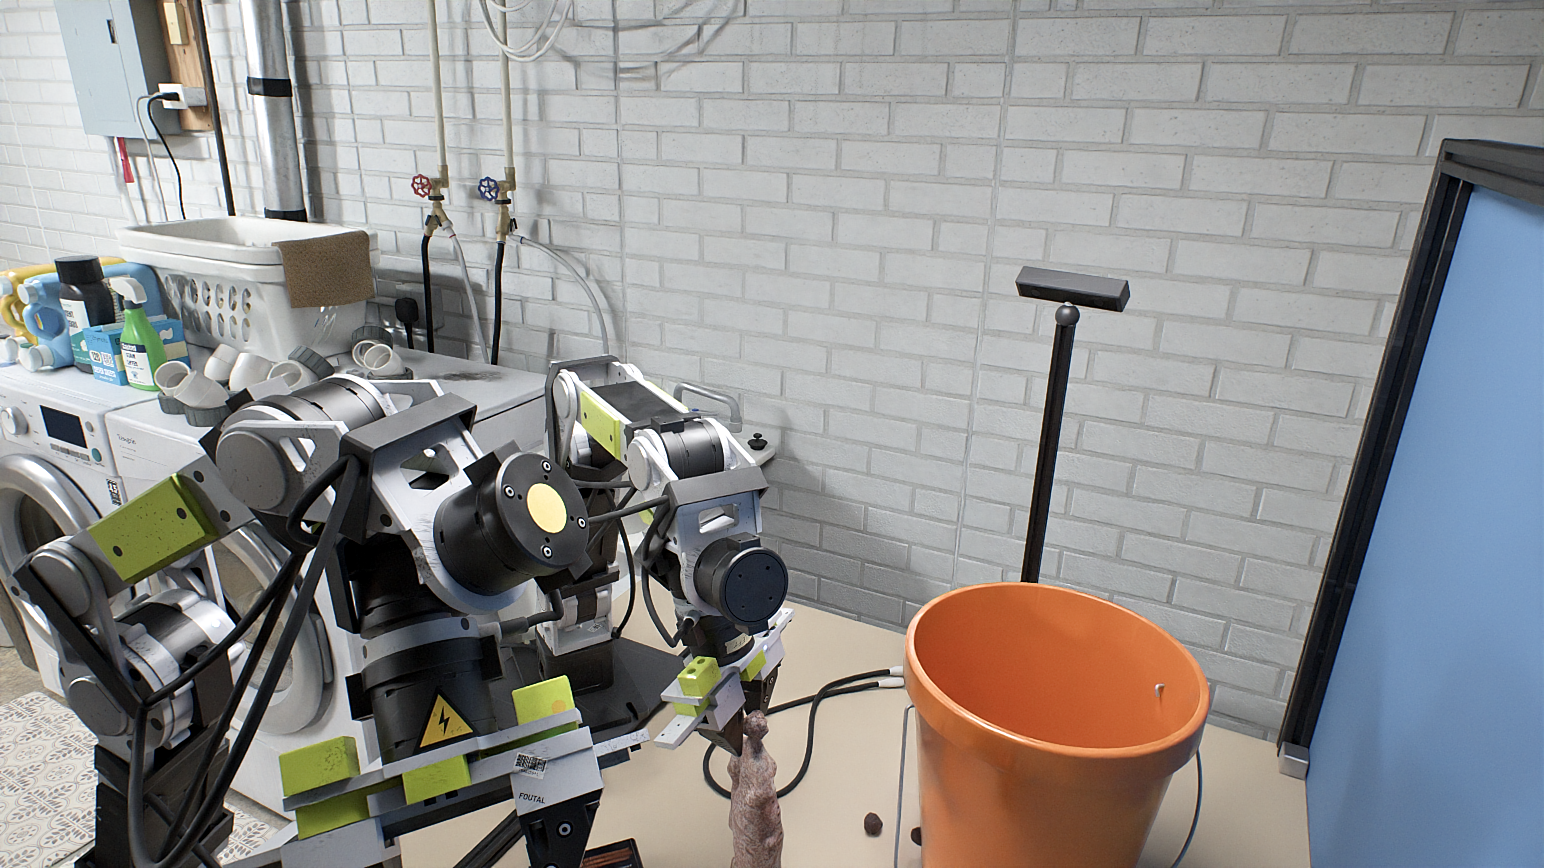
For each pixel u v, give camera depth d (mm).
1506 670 532
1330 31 1452
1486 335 702
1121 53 1598
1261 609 1782
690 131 2042
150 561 482
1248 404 1682
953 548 2056
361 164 2548
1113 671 889
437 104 2280
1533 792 465
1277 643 1788
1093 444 1834
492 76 2242
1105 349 1771
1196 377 1705
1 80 3255
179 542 471
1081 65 1633
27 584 510
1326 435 1634
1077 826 723
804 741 1092
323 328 2280
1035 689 940
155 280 2314
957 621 907
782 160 1956
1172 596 1861
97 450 1945
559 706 473
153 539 476
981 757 716
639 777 1028
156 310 2329
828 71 1849
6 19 3117
